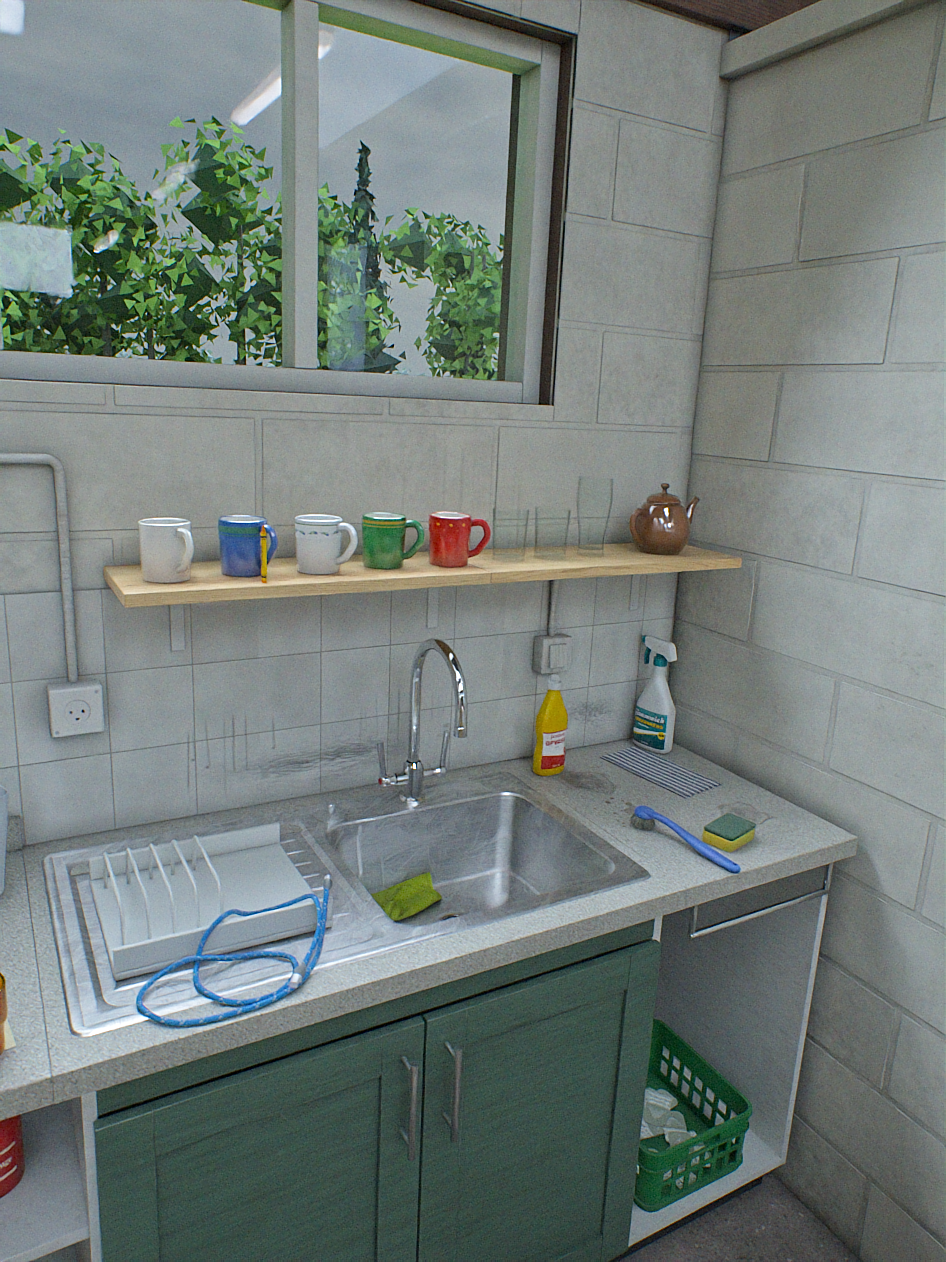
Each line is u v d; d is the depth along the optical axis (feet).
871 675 5.712
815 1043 6.363
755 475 6.419
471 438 6.000
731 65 6.174
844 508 5.785
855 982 6.011
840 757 5.971
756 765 6.638
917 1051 5.638
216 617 5.402
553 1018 4.910
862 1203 6.122
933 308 5.149
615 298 6.302
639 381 6.574
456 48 5.628
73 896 4.659
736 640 6.724
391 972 4.189
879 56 5.322
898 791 5.605
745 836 5.585
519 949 4.529
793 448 6.102
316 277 5.432
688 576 7.110
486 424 6.040
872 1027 5.917
